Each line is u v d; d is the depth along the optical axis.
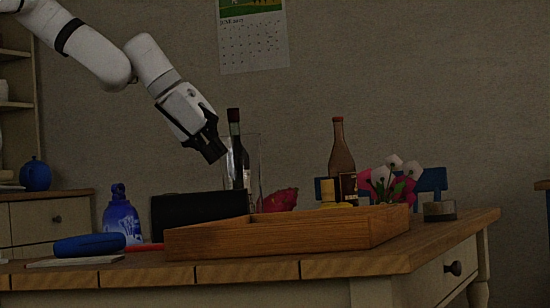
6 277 1.598
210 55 4.311
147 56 2.224
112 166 4.464
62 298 1.629
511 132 3.892
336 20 4.128
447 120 3.976
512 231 3.888
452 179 3.969
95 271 1.550
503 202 3.901
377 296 1.453
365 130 4.086
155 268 1.520
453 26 3.969
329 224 1.548
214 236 1.594
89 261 1.678
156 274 1.518
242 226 1.582
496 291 3.907
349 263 1.430
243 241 1.582
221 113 4.293
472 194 3.942
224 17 4.285
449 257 2.087
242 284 1.537
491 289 3.914
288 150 4.194
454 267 1.992
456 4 3.964
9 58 4.447
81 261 1.679
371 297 1.456
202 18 4.324
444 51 3.981
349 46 4.110
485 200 3.925
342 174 2.597
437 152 3.989
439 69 3.987
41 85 4.589
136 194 4.424
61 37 2.182
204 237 1.598
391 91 4.052
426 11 4.005
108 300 1.604
